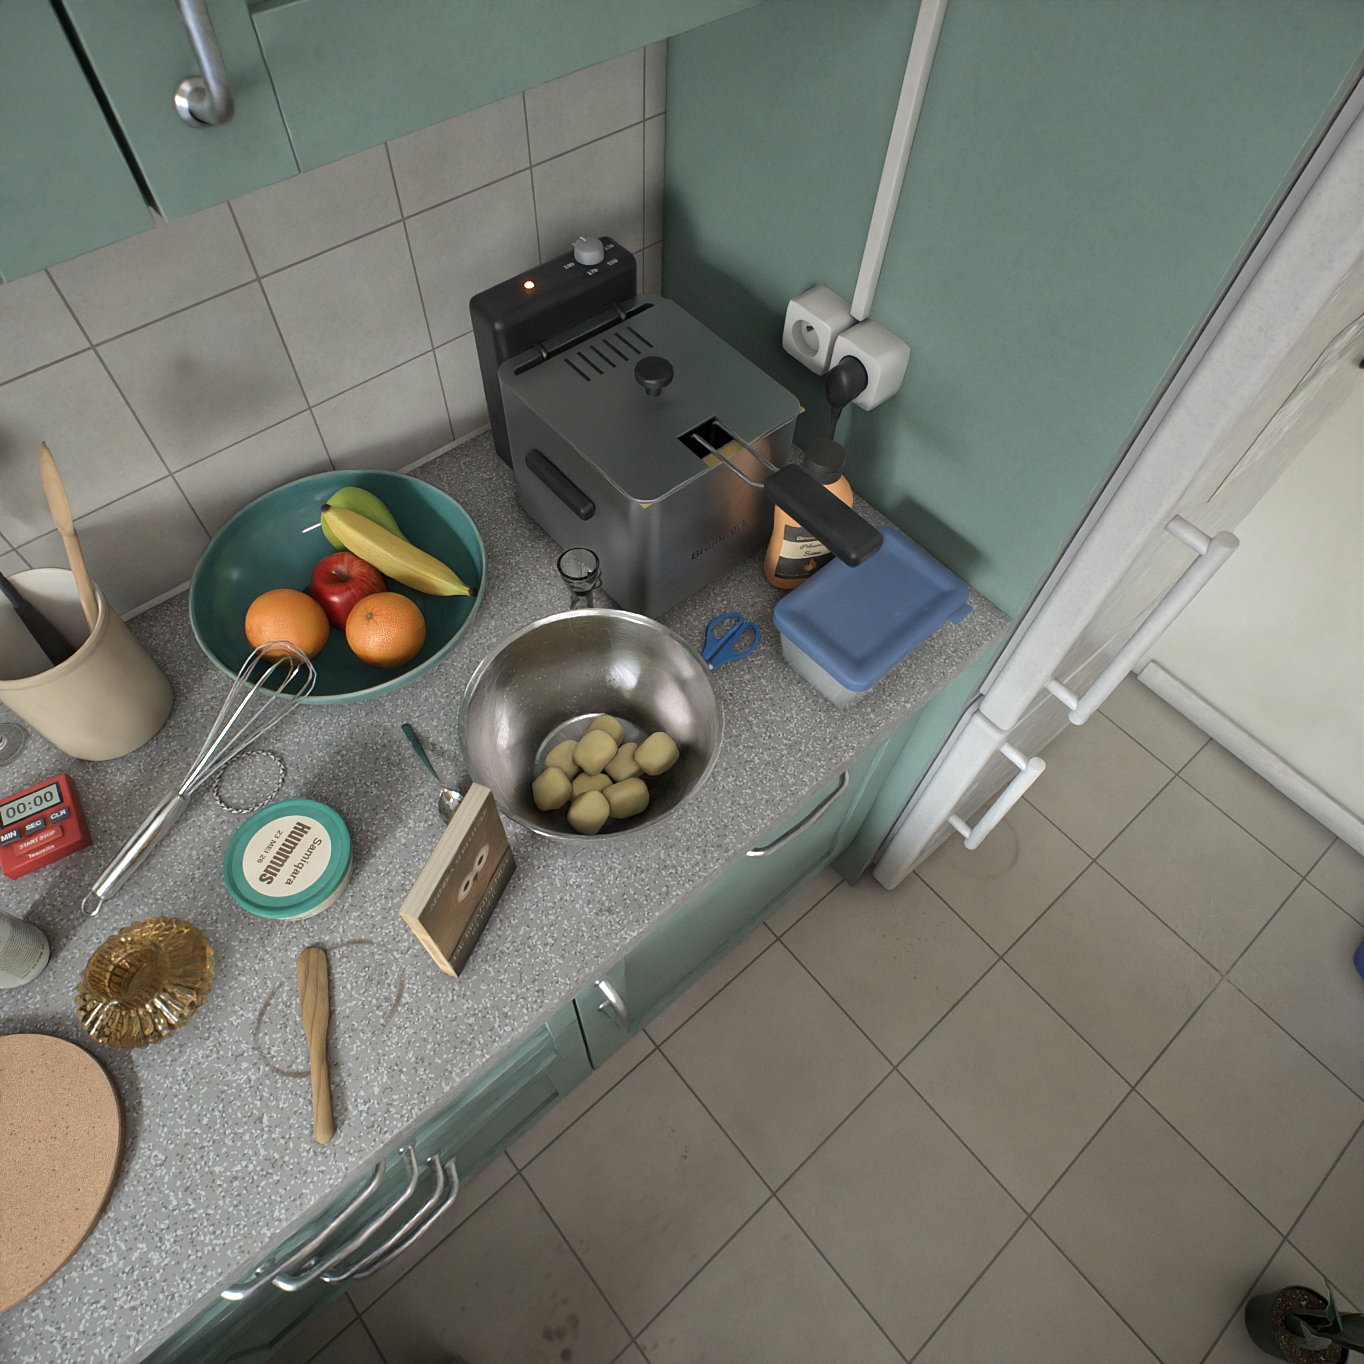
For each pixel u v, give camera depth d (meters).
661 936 1.133
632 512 0.832
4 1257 0.664
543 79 0.508
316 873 0.790
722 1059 1.615
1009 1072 1.622
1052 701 1.319
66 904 0.809
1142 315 0.712
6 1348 0.644
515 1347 1.388
